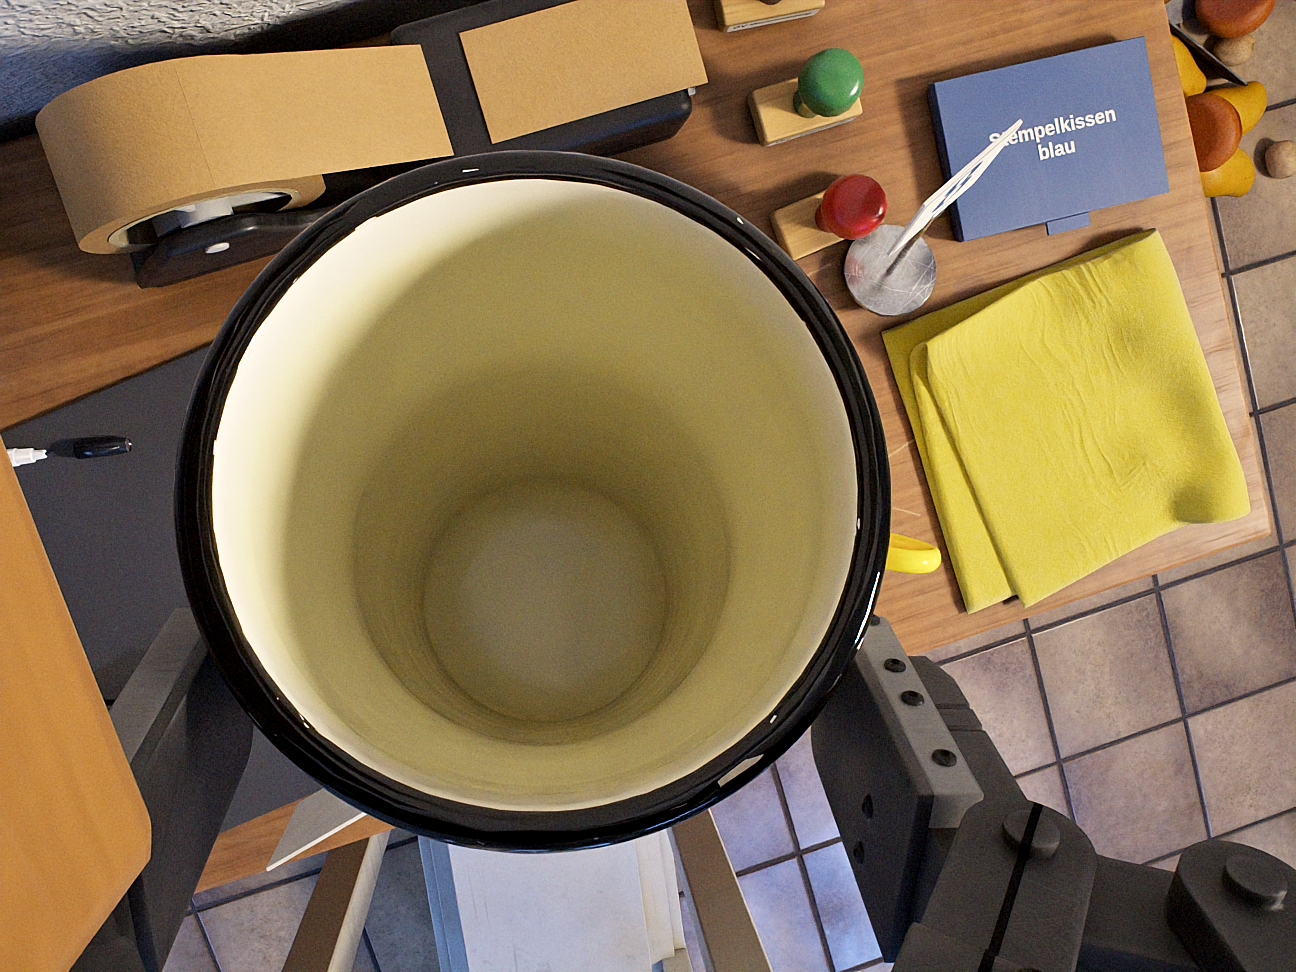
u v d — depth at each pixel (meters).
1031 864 0.092
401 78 0.445
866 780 0.118
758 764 0.111
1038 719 1.521
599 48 0.460
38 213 0.496
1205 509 0.563
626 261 0.140
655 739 0.139
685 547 0.194
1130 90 0.538
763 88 0.513
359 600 0.158
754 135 0.531
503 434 0.192
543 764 0.139
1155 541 0.585
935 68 0.538
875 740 0.115
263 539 0.128
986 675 1.502
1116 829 1.558
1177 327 0.548
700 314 0.143
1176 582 1.521
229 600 0.110
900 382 0.553
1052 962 0.082
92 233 0.397
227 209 0.429
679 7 0.462
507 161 0.125
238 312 0.117
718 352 0.147
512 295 0.150
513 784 0.129
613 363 0.163
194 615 0.110
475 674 0.215
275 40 0.505
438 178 0.123
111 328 0.507
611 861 1.206
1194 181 0.561
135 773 0.097
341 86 0.425
